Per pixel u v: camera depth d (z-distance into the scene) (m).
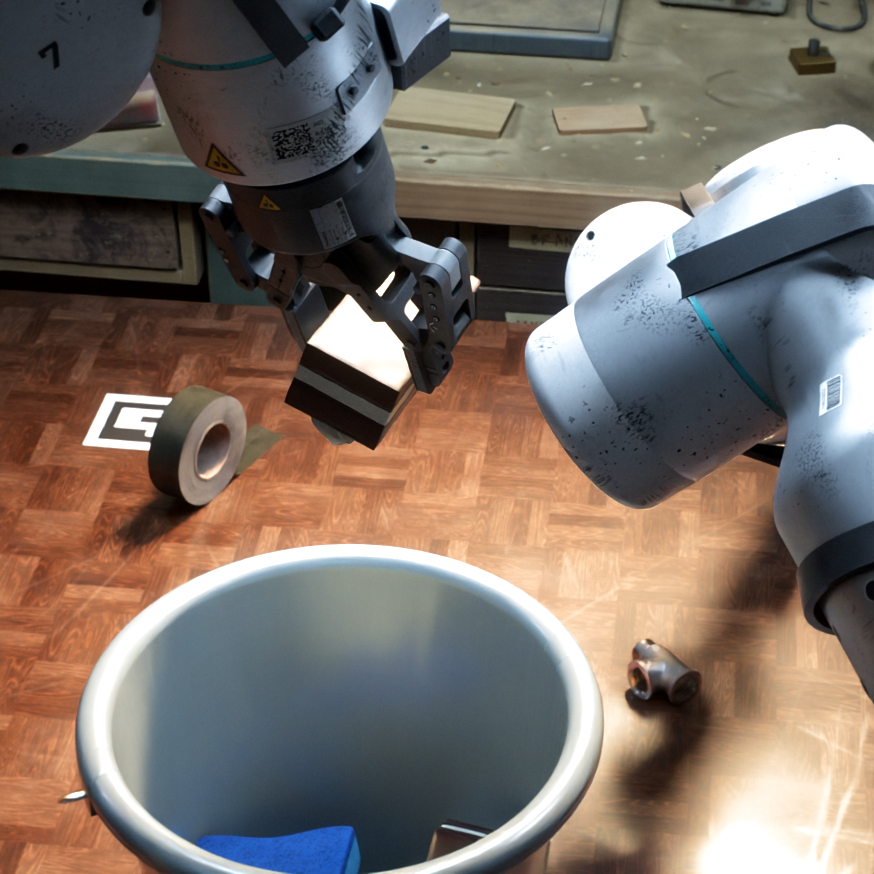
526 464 1.821
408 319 1.020
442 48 1.008
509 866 1.094
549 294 2.141
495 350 1.967
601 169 2.078
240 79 0.866
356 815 1.382
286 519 1.759
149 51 0.829
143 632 1.229
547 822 1.108
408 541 1.734
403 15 0.916
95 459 1.828
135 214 2.158
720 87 2.224
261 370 1.940
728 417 0.930
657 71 2.255
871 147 0.930
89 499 1.781
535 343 0.965
